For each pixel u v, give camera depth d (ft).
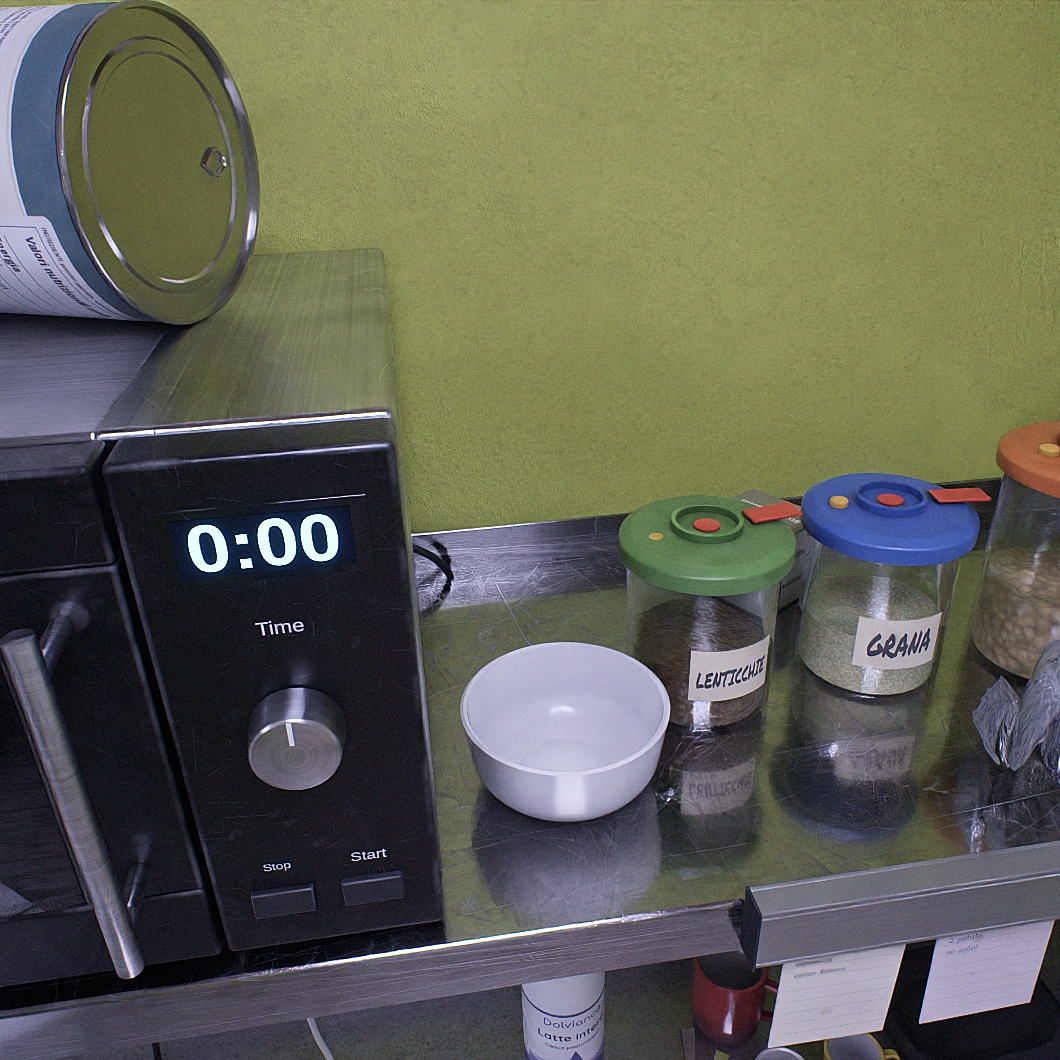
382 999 1.646
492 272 2.397
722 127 2.321
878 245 2.526
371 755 1.407
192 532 1.191
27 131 1.361
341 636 1.302
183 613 1.246
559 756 2.008
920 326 2.656
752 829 1.831
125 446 1.189
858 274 2.555
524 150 2.273
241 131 1.767
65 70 1.344
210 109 1.672
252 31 2.070
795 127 2.348
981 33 2.314
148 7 1.483
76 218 1.388
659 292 2.490
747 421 2.710
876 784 1.930
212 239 1.719
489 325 2.460
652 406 2.641
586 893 1.704
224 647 1.280
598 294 2.467
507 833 1.838
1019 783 1.922
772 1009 3.425
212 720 1.333
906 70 2.327
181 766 1.365
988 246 2.577
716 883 1.717
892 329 2.647
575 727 2.073
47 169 1.367
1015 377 2.782
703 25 2.207
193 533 1.192
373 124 2.194
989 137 2.437
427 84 2.173
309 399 1.310
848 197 2.452
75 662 1.255
